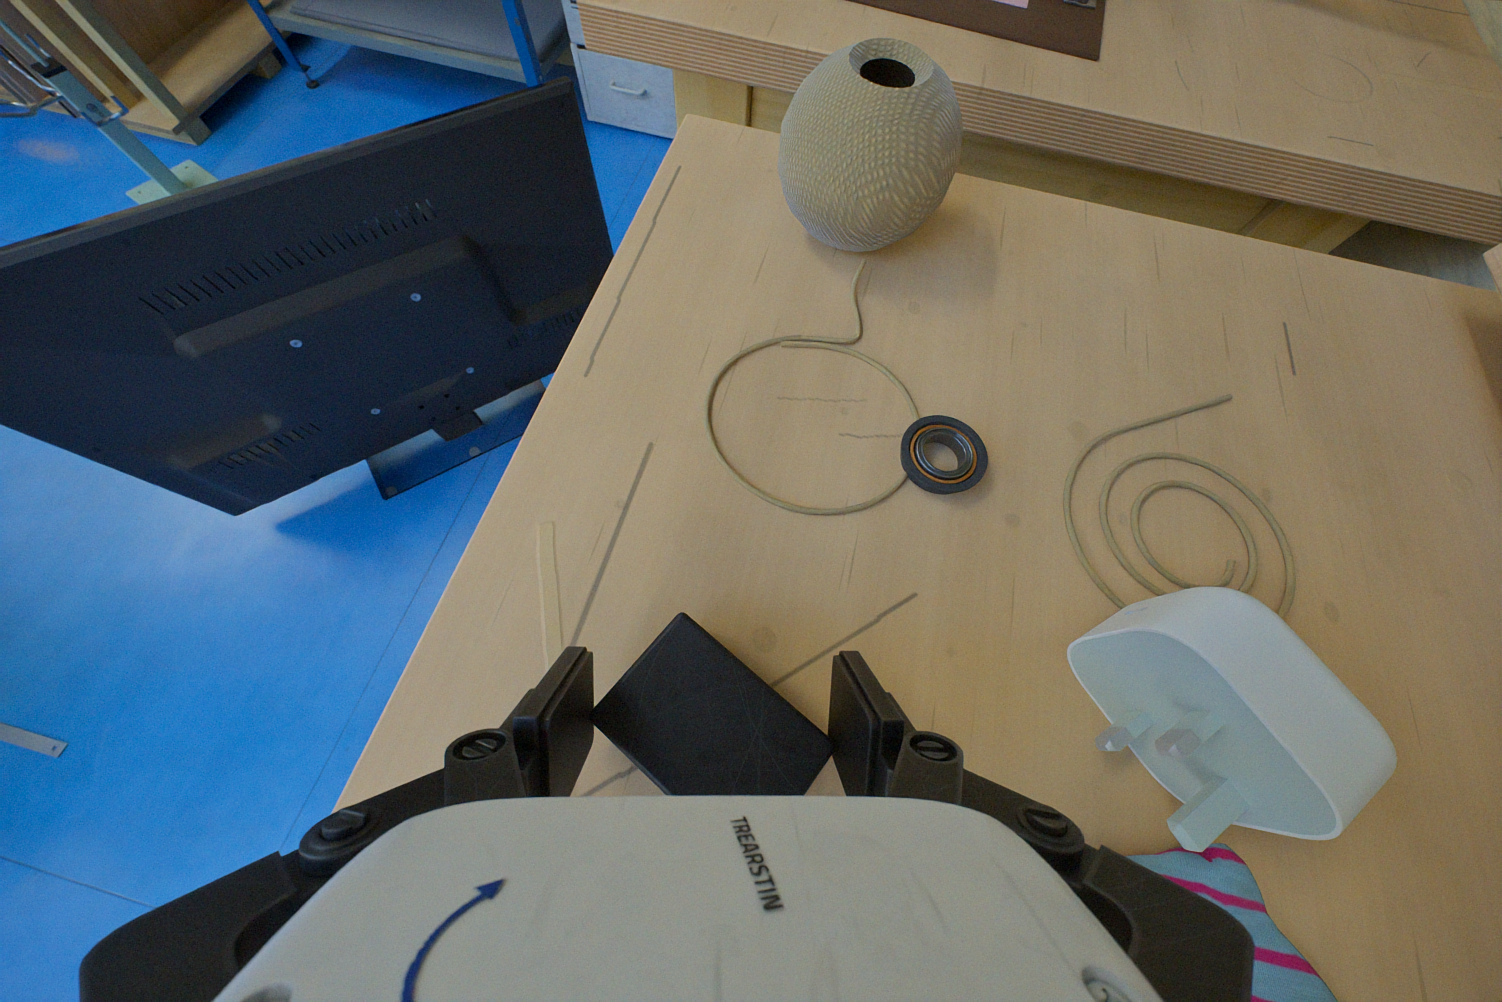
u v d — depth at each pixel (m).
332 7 1.477
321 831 0.081
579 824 0.069
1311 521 0.198
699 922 0.053
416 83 1.686
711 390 0.205
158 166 1.374
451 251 0.837
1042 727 0.164
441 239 0.826
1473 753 0.168
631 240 0.237
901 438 0.203
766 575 0.179
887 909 0.056
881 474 0.197
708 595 0.176
